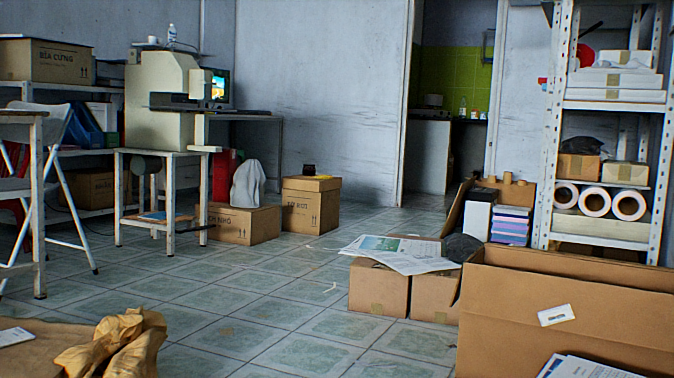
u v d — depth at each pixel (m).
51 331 1.645
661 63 3.055
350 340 2.015
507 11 4.427
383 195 5.034
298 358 1.847
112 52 4.173
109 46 4.141
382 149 4.992
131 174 3.909
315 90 5.202
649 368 1.507
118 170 3.073
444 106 7.117
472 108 6.976
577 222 2.354
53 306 2.196
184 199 4.850
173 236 2.985
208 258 3.008
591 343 1.567
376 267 2.273
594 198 2.745
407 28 4.795
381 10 4.861
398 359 1.877
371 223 4.197
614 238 2.294
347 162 5.145
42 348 1.528
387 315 2.270
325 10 5.076
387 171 4.995
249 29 5.423
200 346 1.901
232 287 2.543
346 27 5.010
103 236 3.378
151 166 3.143
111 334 1.536
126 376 1.420
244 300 2.379
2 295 2.216
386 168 4.996
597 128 4.259
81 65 3.417
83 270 2.682
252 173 3.399
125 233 3.484
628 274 1.772
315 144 5.261
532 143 4.465
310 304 2.371
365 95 5.004
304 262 3.024
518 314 1.621
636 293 1.496
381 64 4.913
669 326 1.459
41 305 2.200
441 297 2.202
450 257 2.395
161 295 2.388
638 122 4.141
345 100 5.089
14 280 2.482
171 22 4.714
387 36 4.863
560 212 2.418
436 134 5.890
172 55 2.922
